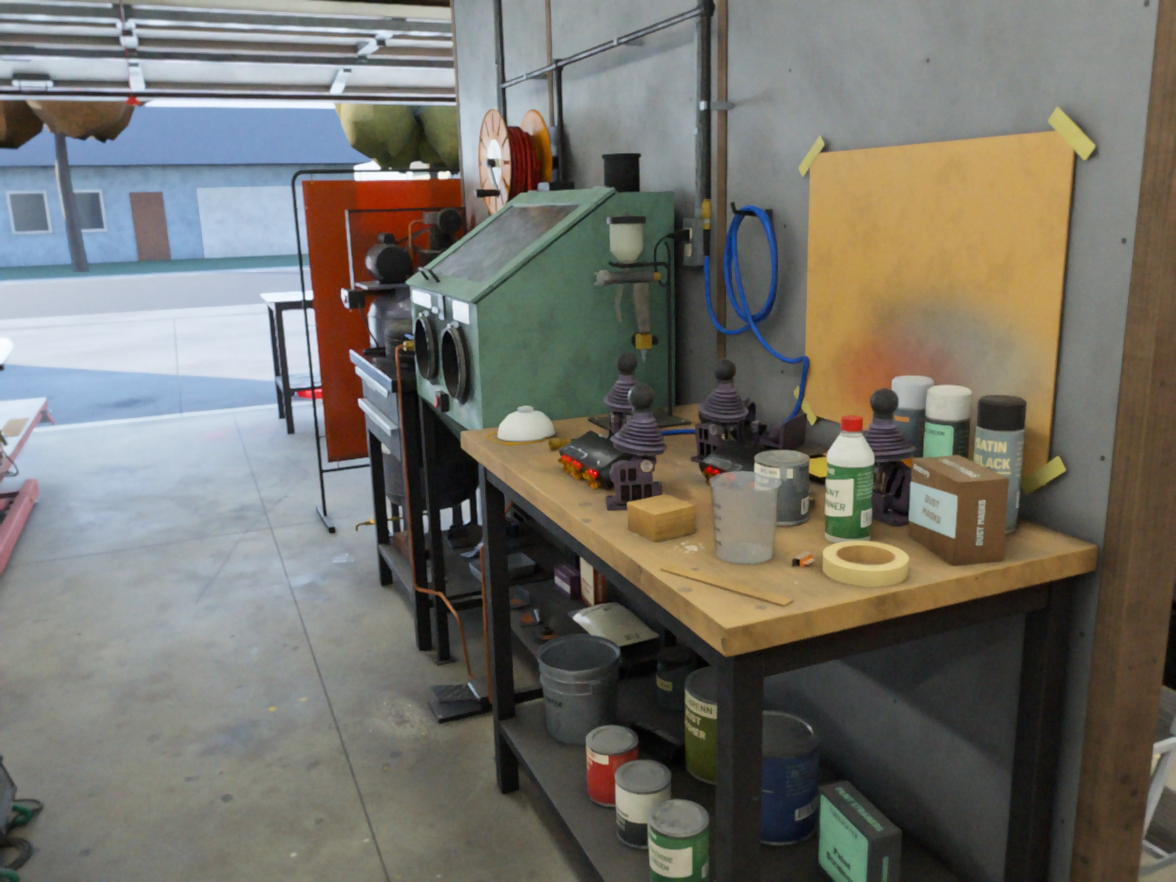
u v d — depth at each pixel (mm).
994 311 1520
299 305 6095
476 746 2571
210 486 5088
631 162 2377
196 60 5307
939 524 1355
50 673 3049
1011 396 1438
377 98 6797
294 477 5216
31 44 4934
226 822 2279
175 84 6132
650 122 2520
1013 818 1539
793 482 1490
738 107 2133
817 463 1779
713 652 1264
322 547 4121
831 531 1421
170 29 4674
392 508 4150
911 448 1500
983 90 1500
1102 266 1344
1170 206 1243
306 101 6654
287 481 5143
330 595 3605
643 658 2610
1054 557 1358
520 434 2084
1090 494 1406
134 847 2198
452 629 3287
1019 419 1403
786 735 1861
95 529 4441
